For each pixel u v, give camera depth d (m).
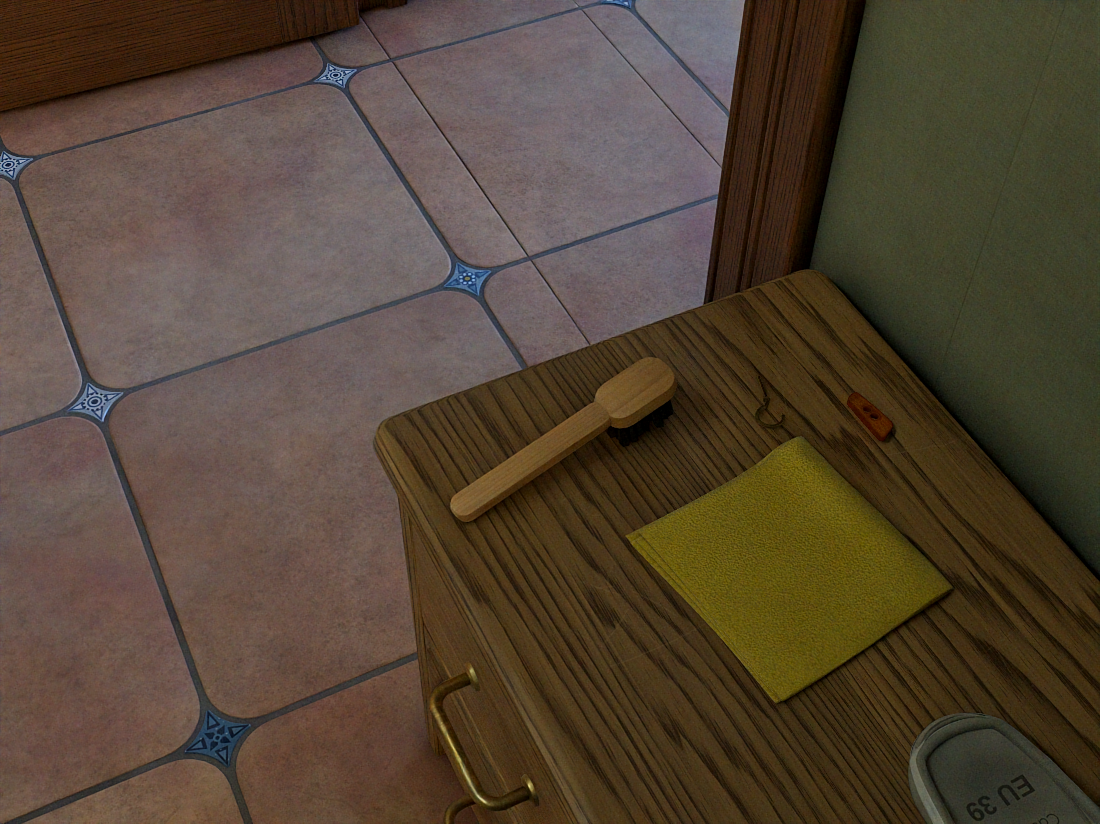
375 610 1.328
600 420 0.860
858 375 0.929
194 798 1.201
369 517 1.401
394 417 0.901
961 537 0.842
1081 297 0.780
